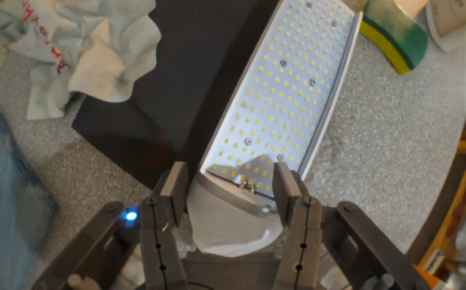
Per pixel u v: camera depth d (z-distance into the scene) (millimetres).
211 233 114
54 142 181
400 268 50
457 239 808
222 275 58
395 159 181
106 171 180
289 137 146
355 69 184
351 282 69
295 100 145
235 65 180
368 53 185
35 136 181
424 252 1054
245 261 63
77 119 178
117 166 180
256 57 129
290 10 138
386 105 183
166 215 82
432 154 181
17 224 156
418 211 179
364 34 183
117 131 178
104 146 177
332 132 182
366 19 162
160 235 65
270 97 141
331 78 150
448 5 139
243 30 181
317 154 180
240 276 57
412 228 178
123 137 178
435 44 186
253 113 139
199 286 54
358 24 146
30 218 156
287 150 148
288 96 144
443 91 184
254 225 109
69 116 182
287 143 147
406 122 182
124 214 83
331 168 180
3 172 158
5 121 182
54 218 177
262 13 182
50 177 180
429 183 180
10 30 173
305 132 150
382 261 55
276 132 144
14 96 183
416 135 182
